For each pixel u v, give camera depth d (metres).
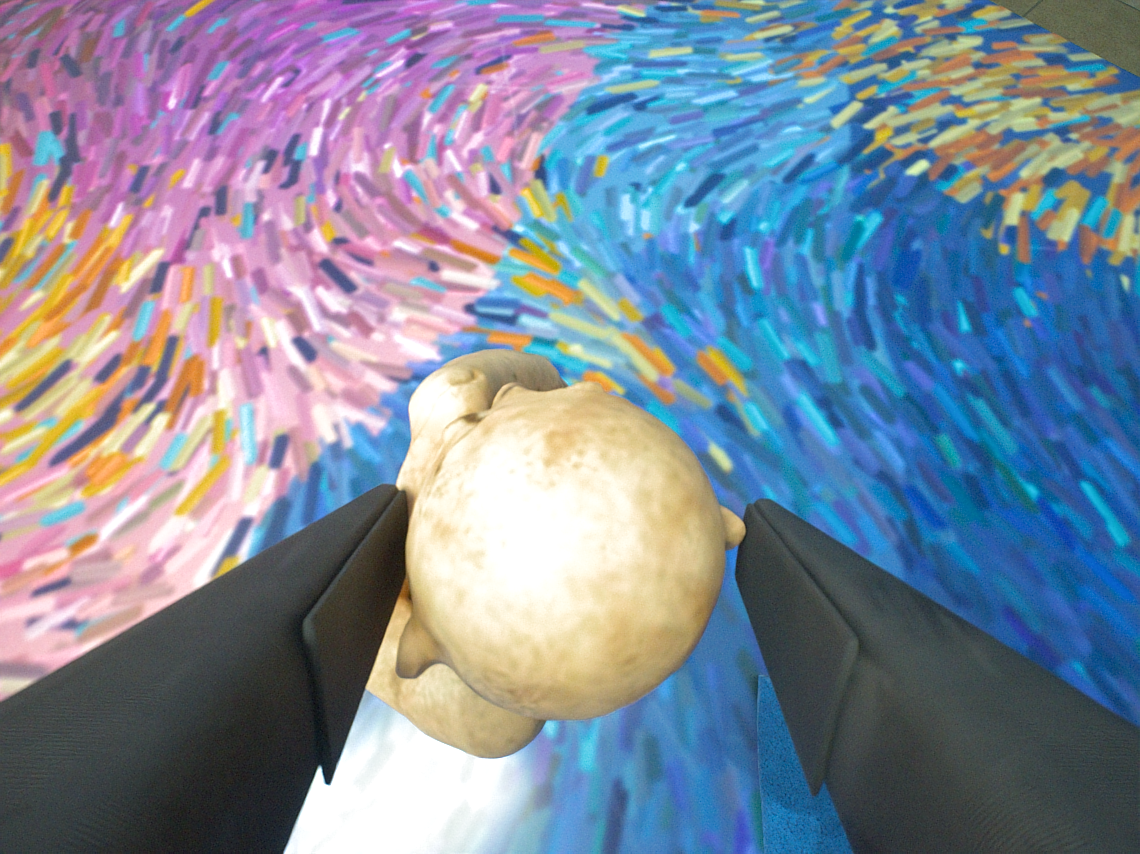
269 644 0.057
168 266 0.348
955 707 0.052
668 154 0.378
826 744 0.067
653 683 0.078
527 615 0.069
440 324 0.332
